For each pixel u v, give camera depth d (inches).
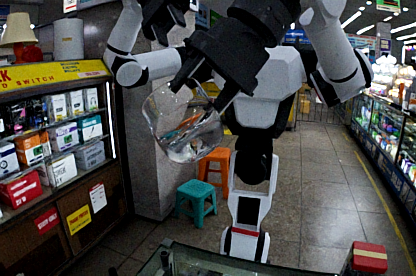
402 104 96.49
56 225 51.77
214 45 11.28
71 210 55.95
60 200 52.48
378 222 72.33
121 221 78.78
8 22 45.02
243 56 12.20
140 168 77.26
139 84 27.06
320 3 11.32
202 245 69.47
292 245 67.51
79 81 55.16
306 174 114.61
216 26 12.00
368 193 92.52
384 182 100.39
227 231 37.42
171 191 85.87
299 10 11.78
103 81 63.29
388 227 68.51
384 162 102.53
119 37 22.95
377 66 151.89
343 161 128.20
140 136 73.76
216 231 76.00
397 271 48.77
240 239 34.74
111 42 23.30
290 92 26.56
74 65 56.39
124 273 57.05
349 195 92.69
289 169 120.92
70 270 55.19
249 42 11.99
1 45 48.17
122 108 72.85
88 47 72.79
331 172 115.36
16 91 39.29
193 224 79.66
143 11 18.74
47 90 46.59
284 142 162.46
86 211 61.16
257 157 31.78
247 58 12.33
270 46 13.25
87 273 55.25
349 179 106.69
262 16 11.05
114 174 72.14
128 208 80.12
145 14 18.34
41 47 297.49
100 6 67.10
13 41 45.16
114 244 67.97
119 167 74.21
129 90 70.86
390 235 64.30
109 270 8.04
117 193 74.09
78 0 67.13
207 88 203.71
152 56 27.76
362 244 13.68
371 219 74.76
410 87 102.80
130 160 77.99
